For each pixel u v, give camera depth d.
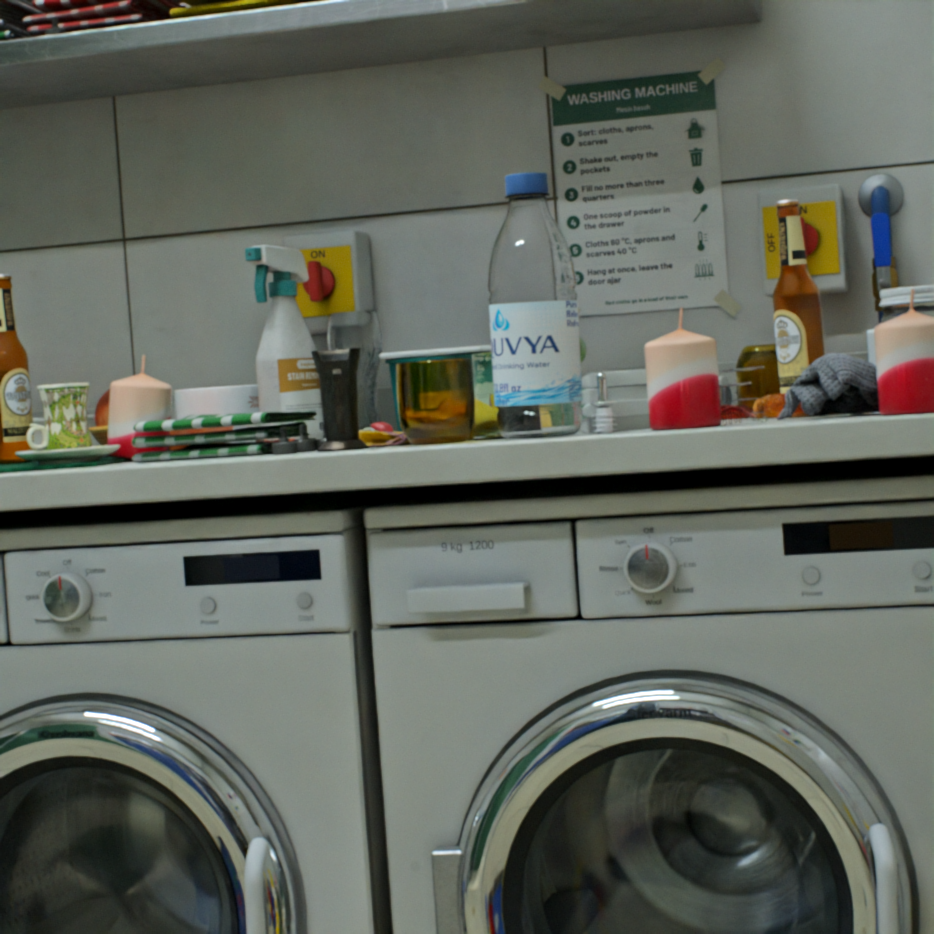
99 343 2.748
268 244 2.681
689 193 2.536
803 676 1.949
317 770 2.055
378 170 2.639
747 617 1.960
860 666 1.935
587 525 1.992
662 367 1.924
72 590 2.088
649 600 1.979
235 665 2.073
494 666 2.025
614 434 1.923
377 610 2.049
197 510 2.278
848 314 2.496
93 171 2.740
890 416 1.860
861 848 1.894
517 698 2.021
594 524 1.990
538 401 1.962
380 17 2.318
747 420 2.186
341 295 2.581
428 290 2.629
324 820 2.056
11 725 2.096
